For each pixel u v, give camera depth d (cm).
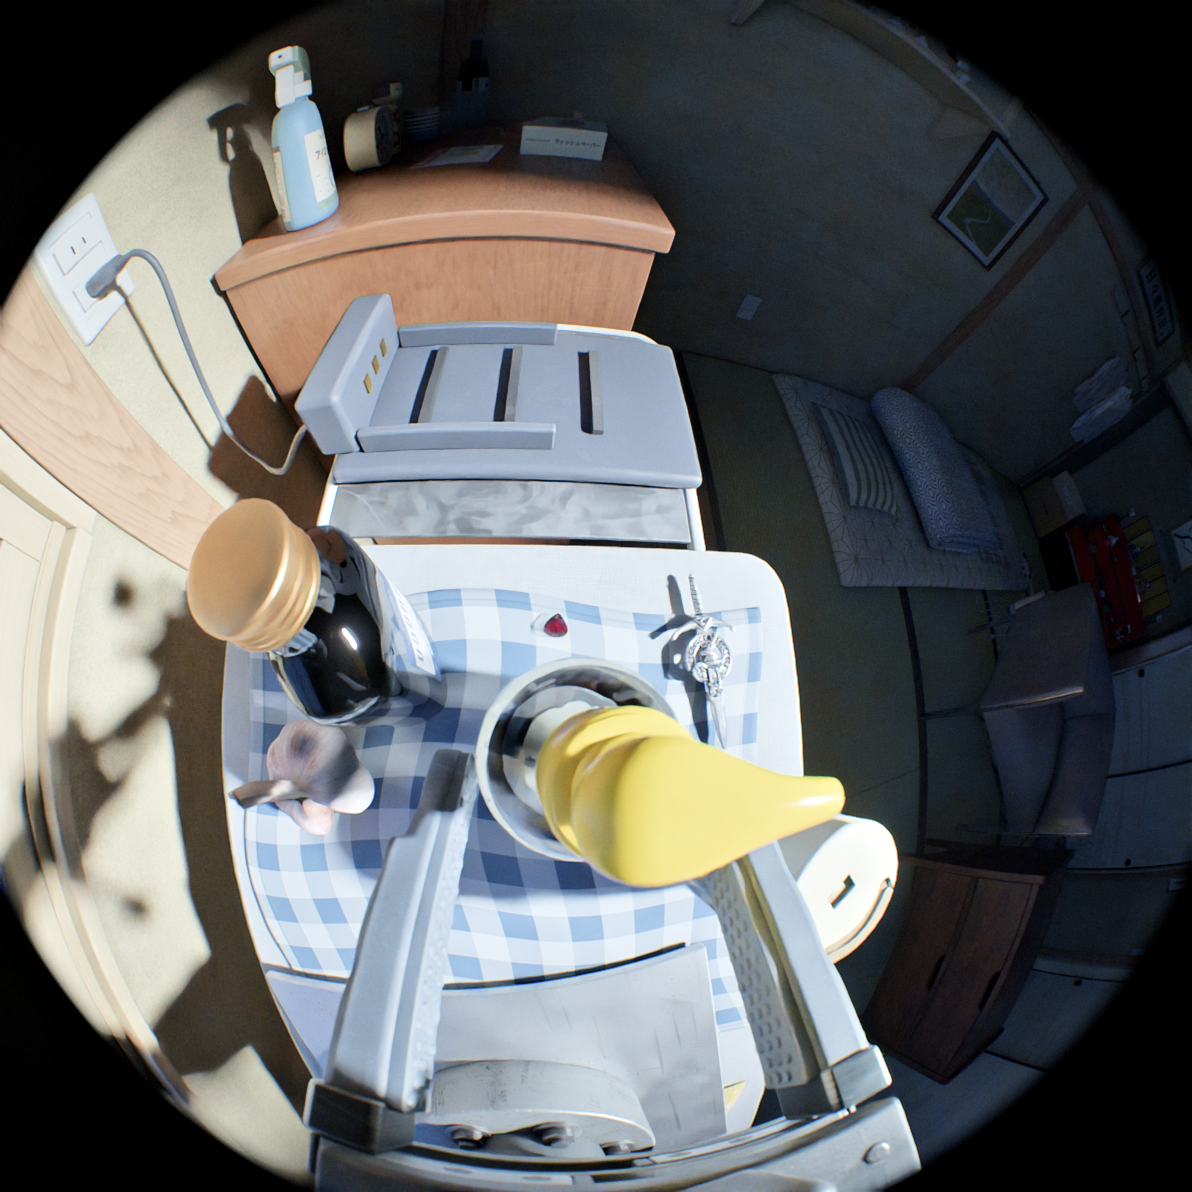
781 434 139.6
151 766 17.1
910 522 131.6
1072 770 58.0
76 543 9.7
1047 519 178.6
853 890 8.8
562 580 21.8
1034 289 54.2
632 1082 11.4
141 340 11.9
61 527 8.8
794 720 21.7
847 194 61.9
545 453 25.0
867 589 125.2
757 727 21.2
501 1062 11.1
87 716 10.7
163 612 21.6
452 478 24.6
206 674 27.8
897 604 126.5
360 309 20.2
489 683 19.6
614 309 33.3
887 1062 53.1
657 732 6.3
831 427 130.0
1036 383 102.9
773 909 6.0
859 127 34.8
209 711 27.5
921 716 113.2
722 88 36.5
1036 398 112.9
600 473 25.5
